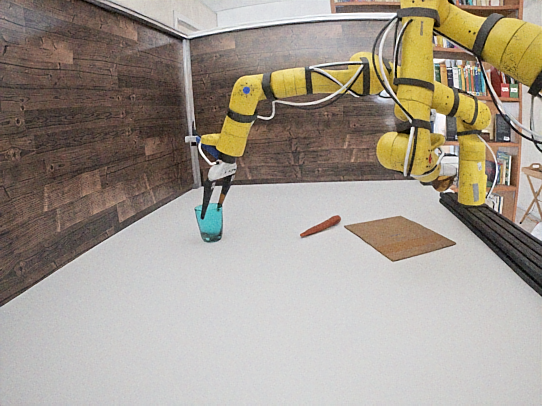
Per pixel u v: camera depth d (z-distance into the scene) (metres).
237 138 0.809
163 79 1.387
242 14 3.718
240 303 0.594
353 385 0.362
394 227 0.901
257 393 0.367
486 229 0.707
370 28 1.393
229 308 0.579
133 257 0.839
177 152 1.547
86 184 0.903
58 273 0.732
